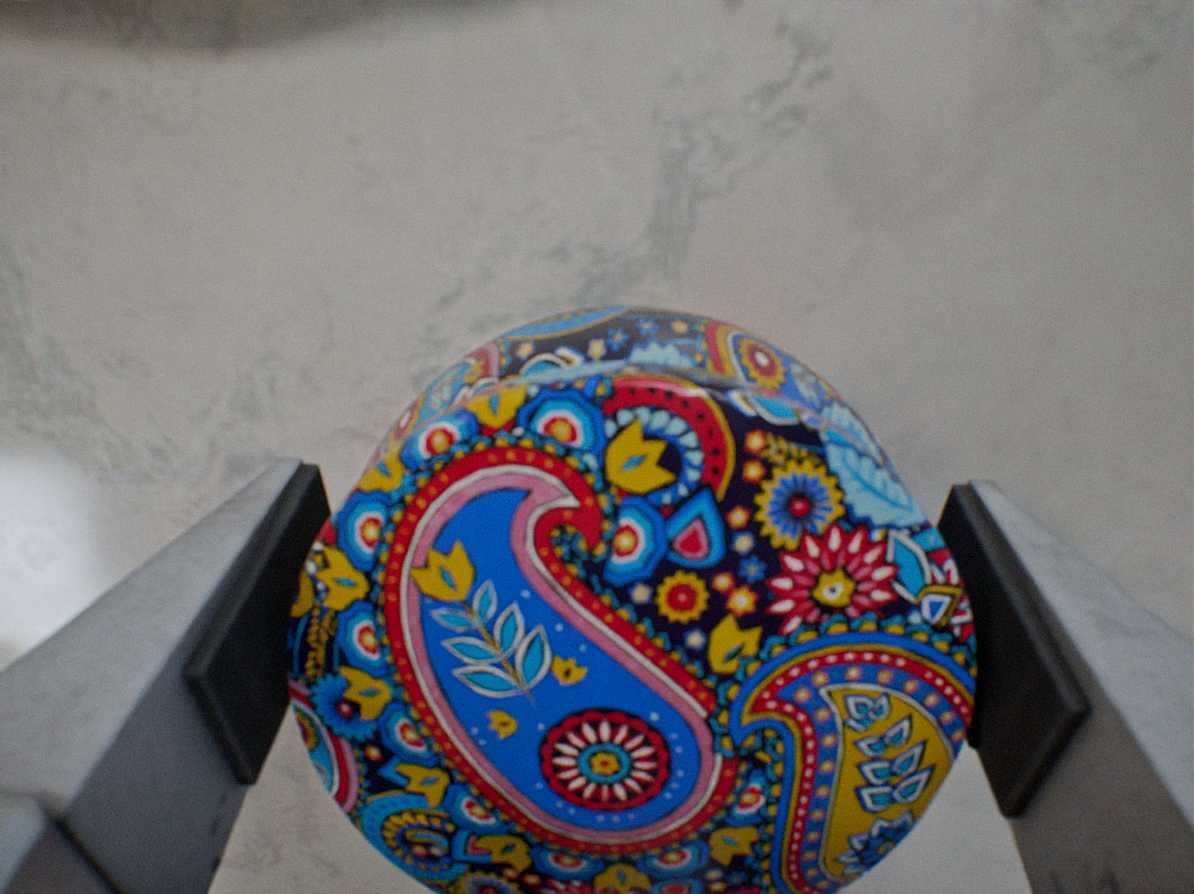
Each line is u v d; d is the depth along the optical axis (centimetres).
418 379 11.7
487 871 8.6
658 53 10.0
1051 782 7.1
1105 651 6.7
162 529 12.8
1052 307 10.9
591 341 8.1
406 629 7.4
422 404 8.6
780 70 10.0
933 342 11.2
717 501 6.9
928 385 11.4
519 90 10.2
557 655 7.2
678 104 10.2
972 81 9.9
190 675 6.7
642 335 8.1
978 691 8.2
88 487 12.6
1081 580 7.5
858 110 10.1
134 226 11.0
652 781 7.6
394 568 7.3
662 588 7.0
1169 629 6.9
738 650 7.2
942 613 7.4
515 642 7.2
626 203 10.7
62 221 11.1
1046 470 11.8
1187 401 11.3
